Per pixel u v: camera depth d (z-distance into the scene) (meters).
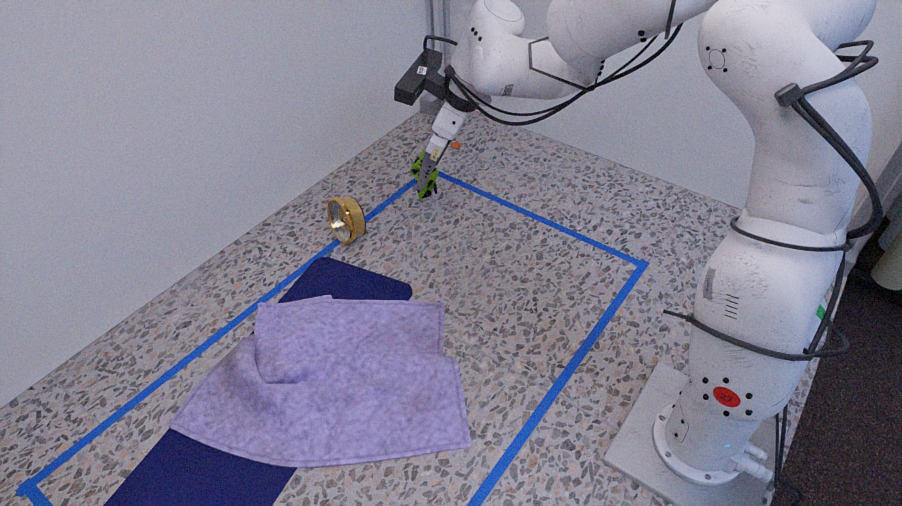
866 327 2.054
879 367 1.935
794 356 0.481
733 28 0.421
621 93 1.170
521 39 0.738
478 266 1.060
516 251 1.087
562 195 1.200
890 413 1.815
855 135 0.434
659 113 1.147
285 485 0.777
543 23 1.179
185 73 0.883
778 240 0.475
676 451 0.773
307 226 1.140
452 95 0.863
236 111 0.990
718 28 0.431
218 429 0.828
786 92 0.409
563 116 1.287
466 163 1.280
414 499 0.764
